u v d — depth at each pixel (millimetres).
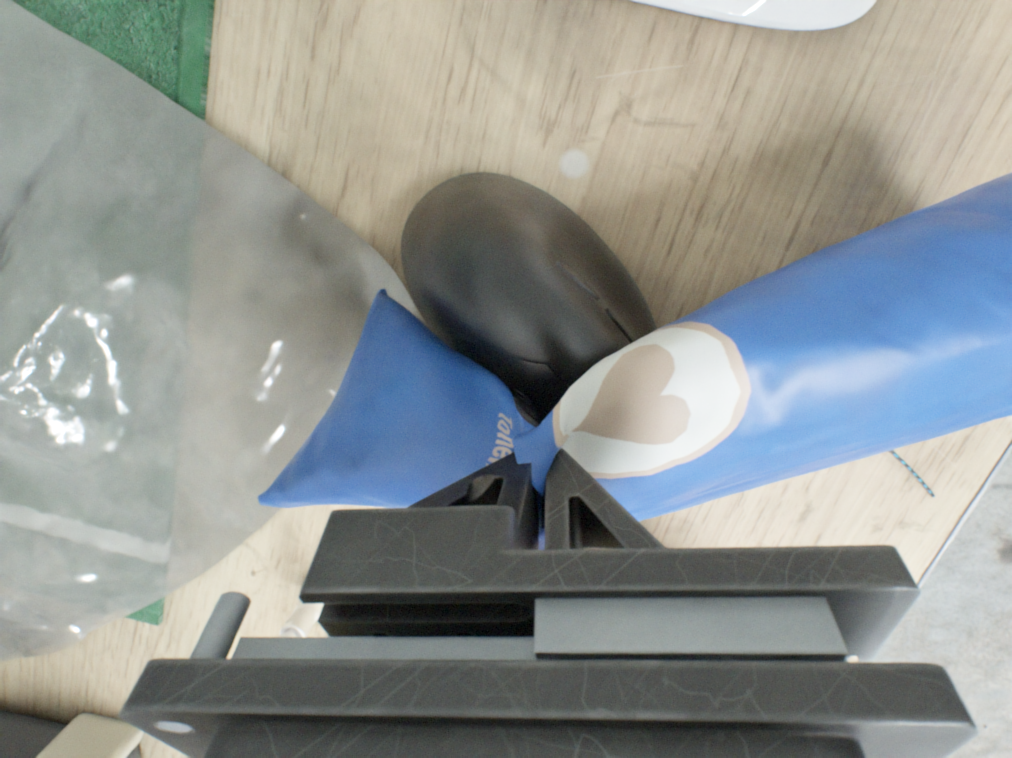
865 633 85
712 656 74
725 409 137
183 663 77
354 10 196
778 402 136
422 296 191
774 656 73
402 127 207
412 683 72
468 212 174
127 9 200
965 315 129
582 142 202
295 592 282
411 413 155
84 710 326
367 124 208
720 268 211
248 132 213
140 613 292
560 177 207
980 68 183
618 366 138
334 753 70
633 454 144
